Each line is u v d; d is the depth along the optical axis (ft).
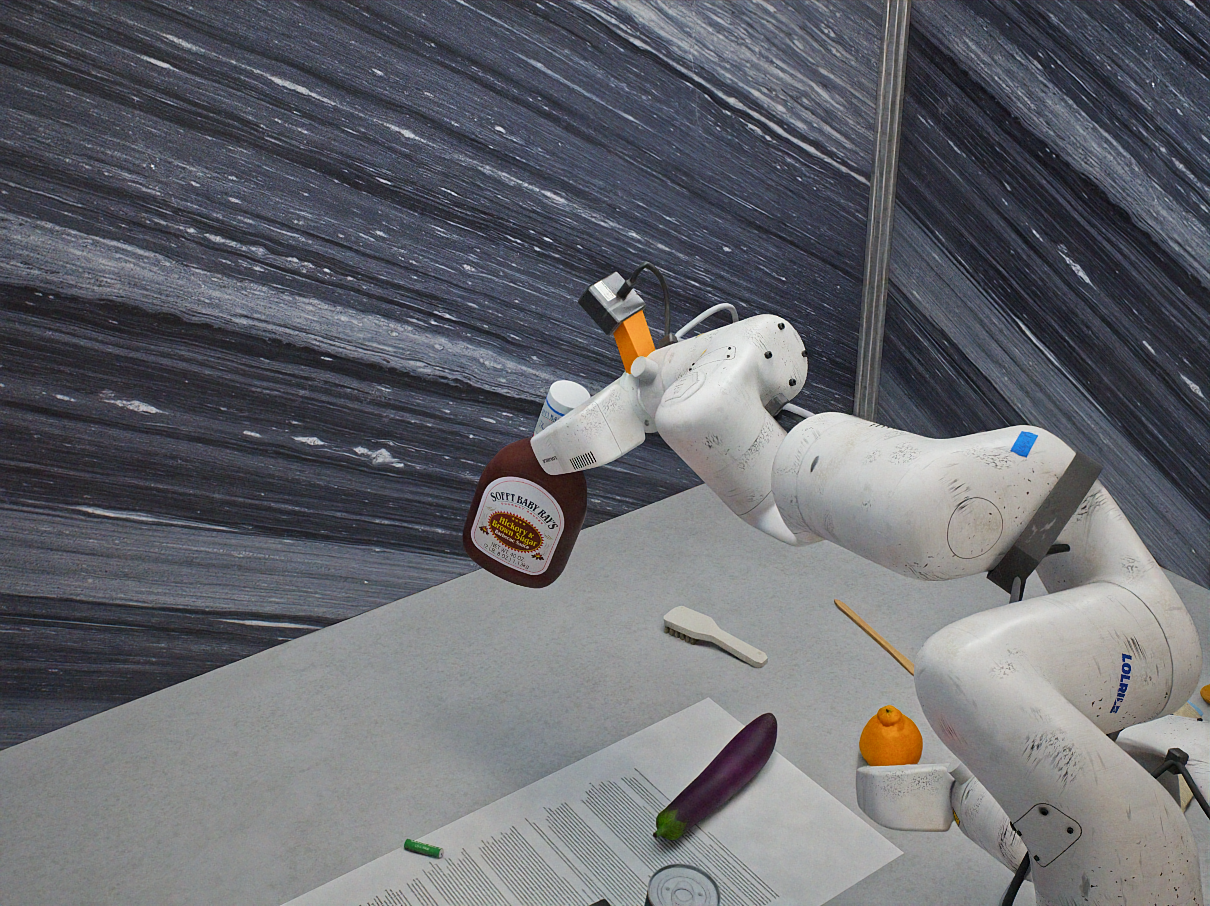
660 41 5.532
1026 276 6.081
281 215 4.826
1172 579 5.817
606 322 3.604
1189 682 2.334
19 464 4.597
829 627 5.560
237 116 4.589
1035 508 2.463
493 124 5.209
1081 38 5.478
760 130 6.052
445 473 5.727
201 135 4.539
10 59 4.092
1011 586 2.481
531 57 5.195
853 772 4.740
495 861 4.390
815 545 6.160
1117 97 5.418
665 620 5.508
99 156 4.364
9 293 4.359
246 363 4.968
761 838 4.454
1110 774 2.070
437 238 5.255
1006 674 2.150
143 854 4.457
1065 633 2.260
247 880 4.339
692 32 5.613
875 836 4.447
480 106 5.143
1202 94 5.102
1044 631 2.256
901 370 6.952
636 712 5.083
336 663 5.419
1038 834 2.139
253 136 4.650
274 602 5.453
